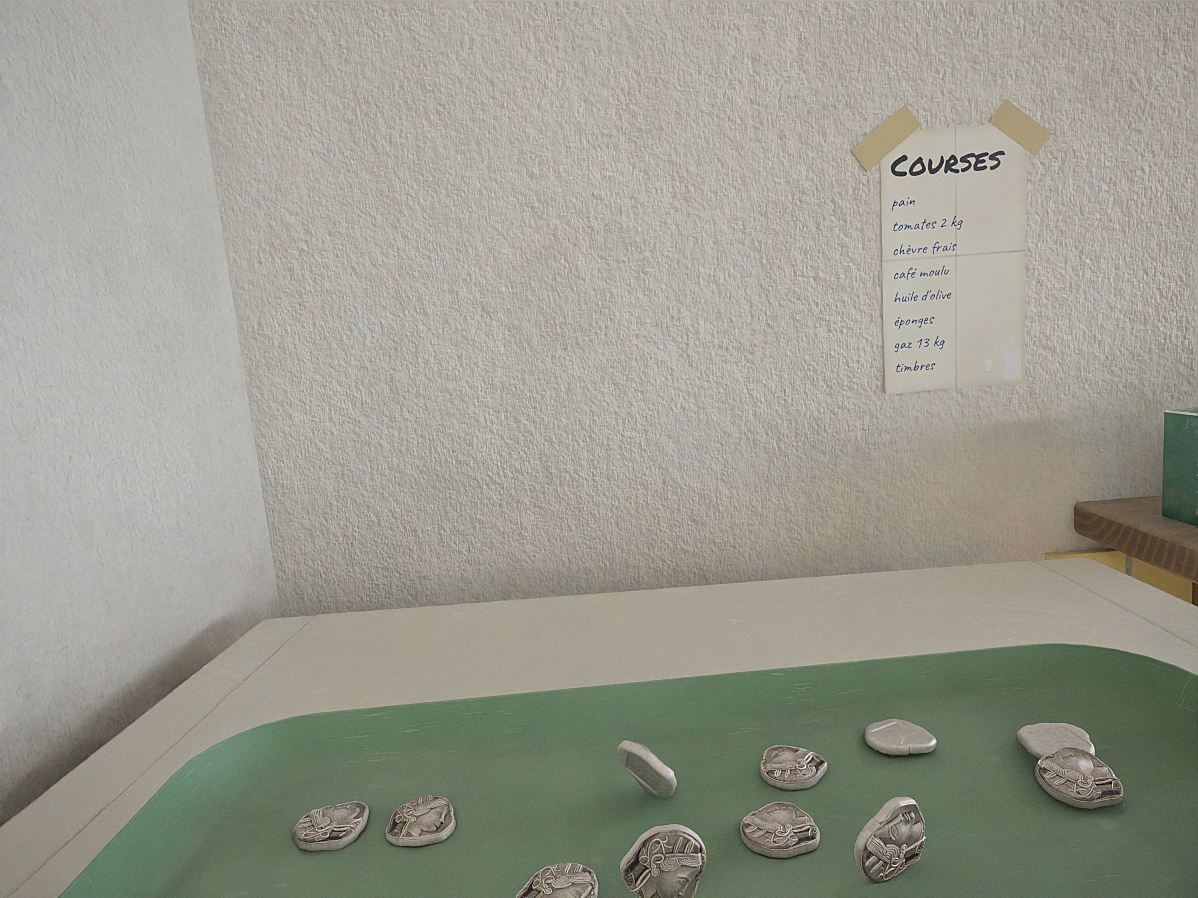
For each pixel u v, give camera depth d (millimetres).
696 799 268
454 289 577
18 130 380
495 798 279
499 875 238
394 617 490
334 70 555
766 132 557
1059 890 213
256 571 583
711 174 562
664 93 554
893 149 557
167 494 479
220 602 530
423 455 597
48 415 385
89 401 415
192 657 491
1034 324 575
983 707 312
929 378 581
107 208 443
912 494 596
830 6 544
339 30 551
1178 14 541
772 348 580
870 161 558
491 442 594
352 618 494
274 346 586
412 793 287
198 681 414
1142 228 564
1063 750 262
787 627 419
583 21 548
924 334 576
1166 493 524
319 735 313
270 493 603
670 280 574
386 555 609
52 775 369
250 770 300
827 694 317
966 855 229
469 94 556
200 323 533
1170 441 517
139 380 460
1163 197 560
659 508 600
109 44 457
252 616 572
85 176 427
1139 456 589
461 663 408
